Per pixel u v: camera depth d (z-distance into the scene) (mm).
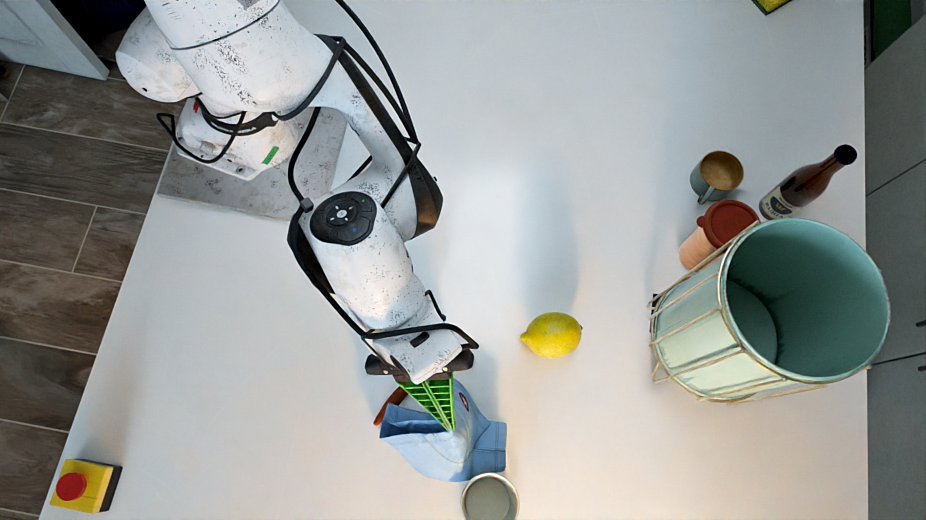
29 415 1793
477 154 1226
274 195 1175
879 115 1706
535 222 1187
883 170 1646
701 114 1262
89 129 2060
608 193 1207
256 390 1086
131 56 821
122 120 2072
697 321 864
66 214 1972
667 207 1201
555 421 1081
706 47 1308
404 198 722
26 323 1870
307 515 1029
